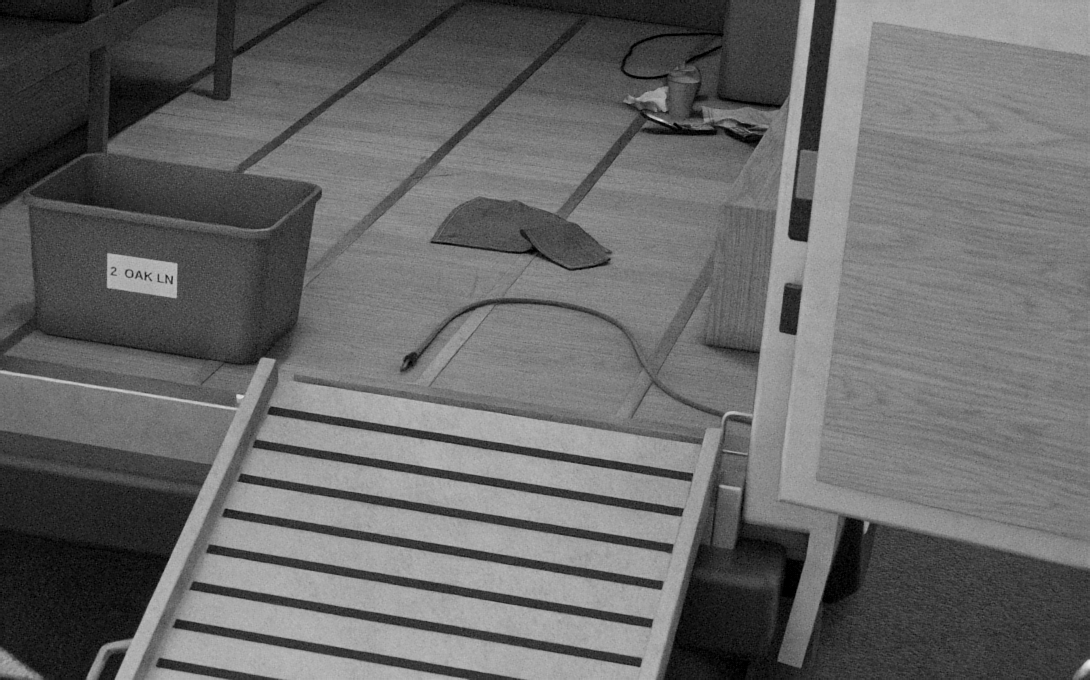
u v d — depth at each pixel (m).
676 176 5.527
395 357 4.347
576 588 3.792
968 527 3.758
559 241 4.957
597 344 4.491
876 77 3.640
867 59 3.646
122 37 6.267
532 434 4.014
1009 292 3.645
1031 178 3.596
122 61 6.050
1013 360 3.667
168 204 4.485
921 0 3.599
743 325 4.506
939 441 3.735
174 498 4.029
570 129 5.815
